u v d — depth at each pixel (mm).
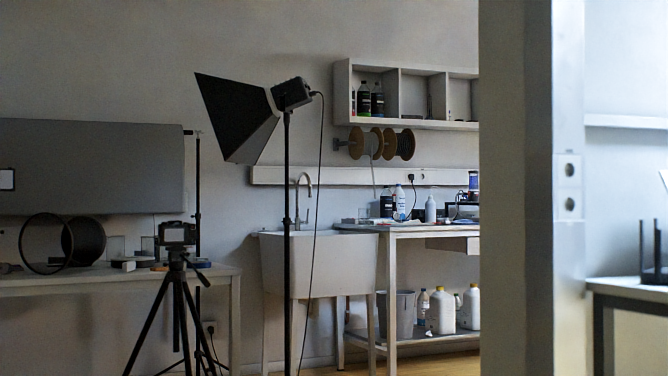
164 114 4414
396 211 4801
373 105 4887
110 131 4022
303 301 4563
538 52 2021
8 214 3785
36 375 4093
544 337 1997
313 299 4433
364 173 4915
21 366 4061
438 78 5080
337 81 4831
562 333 1977
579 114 2012
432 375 4579
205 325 4455
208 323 4463
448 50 5288
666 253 2239
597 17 2132
